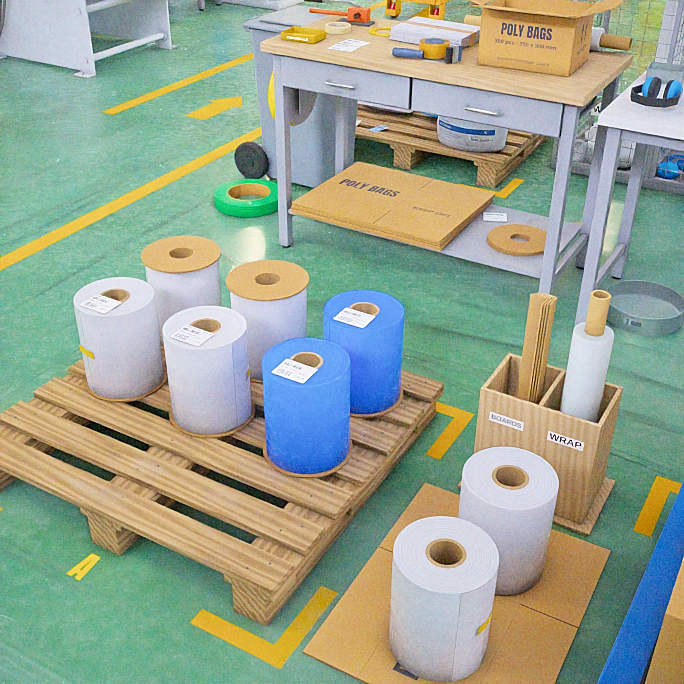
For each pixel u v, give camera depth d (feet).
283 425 7.977
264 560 7.350
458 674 6.881
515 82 10.151
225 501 7.937
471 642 6.734
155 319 9.074
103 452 8.486
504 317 11.544
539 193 14.914
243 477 8.208
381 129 16.073
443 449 9.299
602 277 11.364
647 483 8.888
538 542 7.396
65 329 11.206
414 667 6.906
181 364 8.305
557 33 10.151
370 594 7.635
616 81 11.208
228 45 22.588
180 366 8.325
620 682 6.413
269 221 13.907
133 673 6.980
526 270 11.307
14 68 20.730
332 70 11.284
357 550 8.095
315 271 12.547
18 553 8.027
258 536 7.678
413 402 9.314
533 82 10.157
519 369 8.682
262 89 14.369
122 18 22.539
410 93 10.935
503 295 12.025
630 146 15.268
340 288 12.146
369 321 8.589
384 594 7.636
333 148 14.743
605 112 9.804
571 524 8.342
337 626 7.348
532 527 7.244
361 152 16.422
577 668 7.055
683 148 9.600
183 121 17.759
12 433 8.826
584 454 7.945
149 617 7.439
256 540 7.638
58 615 7.448
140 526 7.665
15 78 20.075
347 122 13.606
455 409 9.879
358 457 8.455
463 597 6.410
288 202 12.763
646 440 9.457
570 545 8.137
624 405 9.973
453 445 9.359
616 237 13.542
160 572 7.854
